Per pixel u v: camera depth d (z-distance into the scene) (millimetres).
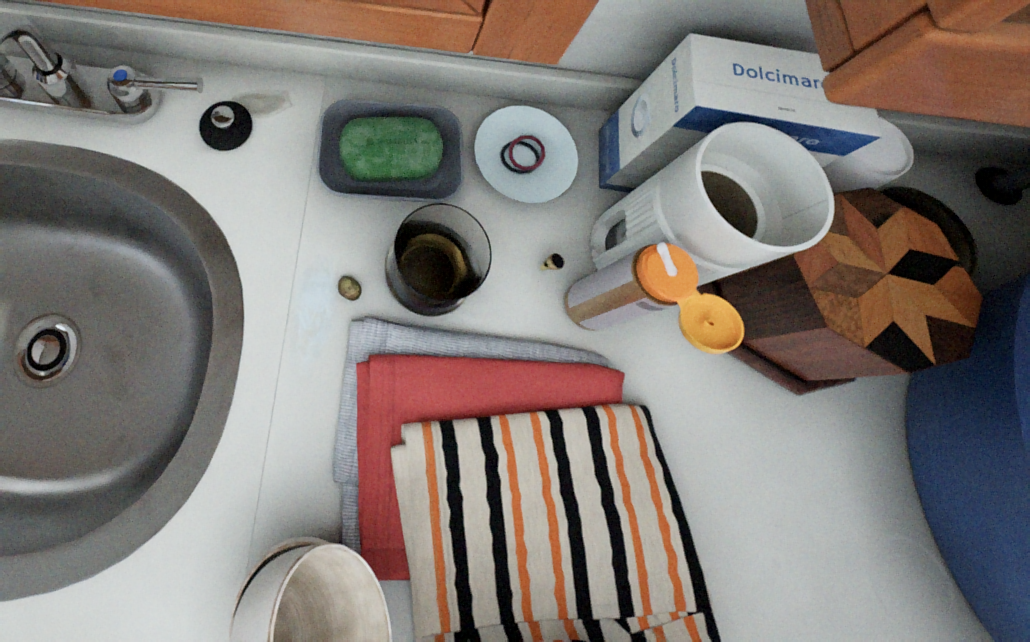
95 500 536
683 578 416
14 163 566
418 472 436
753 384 490
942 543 435
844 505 454
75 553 434
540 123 579
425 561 423
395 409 461
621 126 533
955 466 419
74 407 590
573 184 565
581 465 438
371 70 589
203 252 531
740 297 480
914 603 429
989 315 441
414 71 579
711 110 415
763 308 457
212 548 438
